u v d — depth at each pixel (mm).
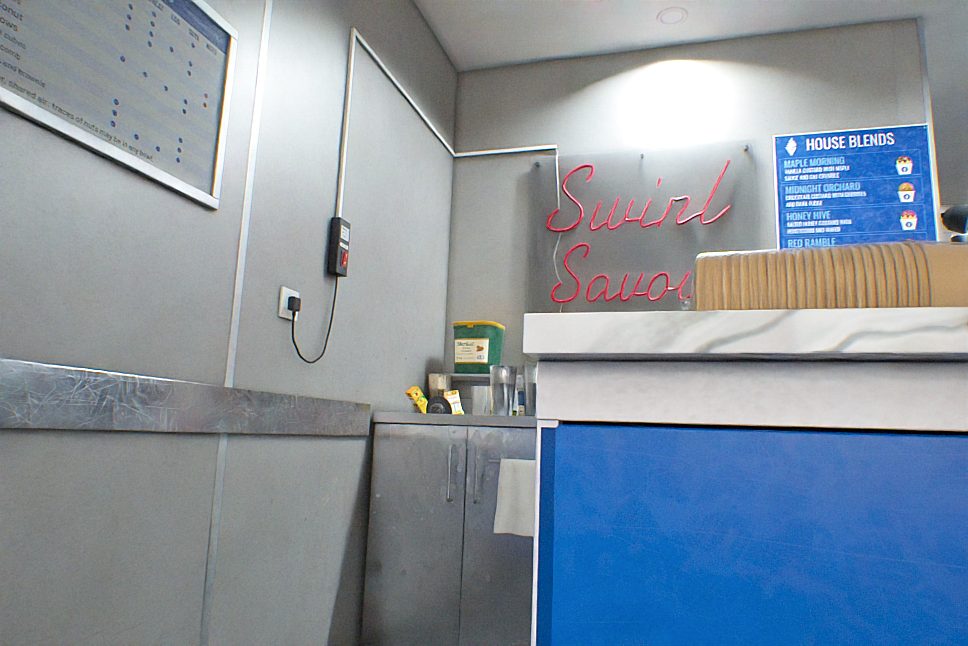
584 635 490
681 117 2958
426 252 2887
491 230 3120
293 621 1870
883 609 440
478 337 2809
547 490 516
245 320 1685
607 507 501
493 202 3142
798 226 2732
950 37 2871
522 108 3185
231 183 1638
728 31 2904
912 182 2639
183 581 1461
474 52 3144
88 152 1239
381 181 2462
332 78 2122
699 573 476
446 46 3103
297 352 1870
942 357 437
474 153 3201
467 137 3240
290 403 1853
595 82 3102
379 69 2456
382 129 2476
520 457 2184
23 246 1113
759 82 2887
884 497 451
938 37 2875
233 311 1637
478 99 3260
